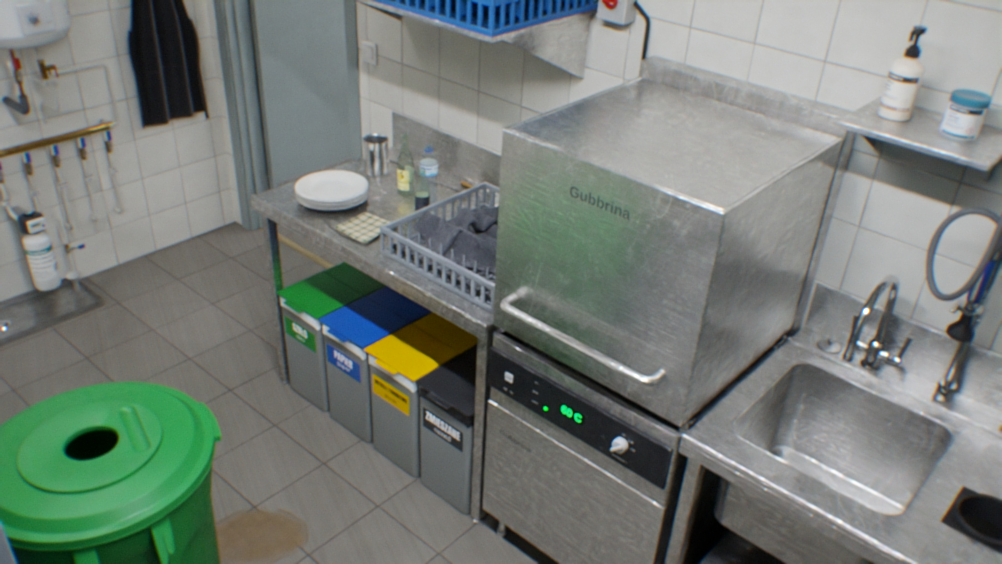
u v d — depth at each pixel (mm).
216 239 4583
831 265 2456
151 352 3734
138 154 4172
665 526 2362
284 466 3192
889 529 1911
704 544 2744
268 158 4538
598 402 2313
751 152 2113
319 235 2917
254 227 4678
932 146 1917
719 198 1886
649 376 2091
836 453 2472
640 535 2403
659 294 2030
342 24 4532
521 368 2459
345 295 3326
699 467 2173
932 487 2028
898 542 1880
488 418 2679
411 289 2675
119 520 2021
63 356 3684
